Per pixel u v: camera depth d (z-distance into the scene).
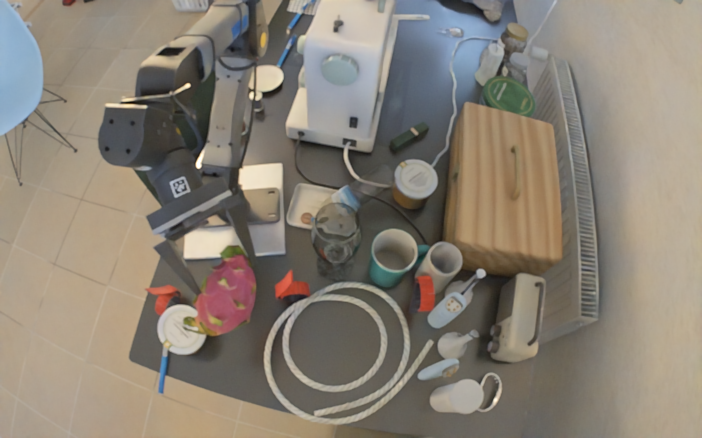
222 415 1.239
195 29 0.499
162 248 0.418
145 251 1.511
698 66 0.545
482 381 0.658
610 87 0.948
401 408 0.650
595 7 1.036
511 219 0.694
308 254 0.781
